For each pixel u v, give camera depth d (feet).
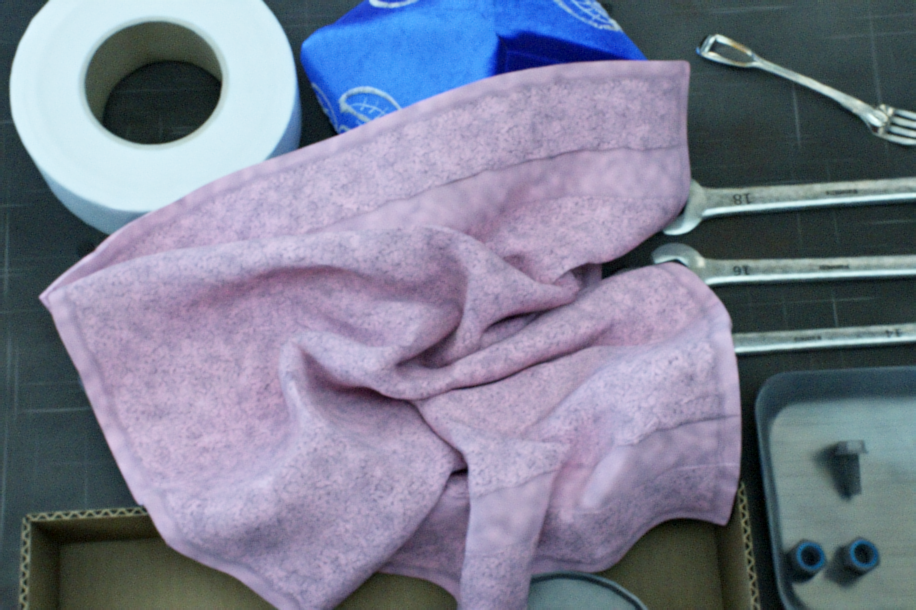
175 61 3.132
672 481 2.616
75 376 2.930
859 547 2.834
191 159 2.880
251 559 2.631
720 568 2.819
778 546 2.802
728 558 2.746
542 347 2.771
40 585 2.653
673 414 2.537
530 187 2.840
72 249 3.006
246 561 2.634
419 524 2.590
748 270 3.004
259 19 2.970
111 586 2.800
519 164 2.800
